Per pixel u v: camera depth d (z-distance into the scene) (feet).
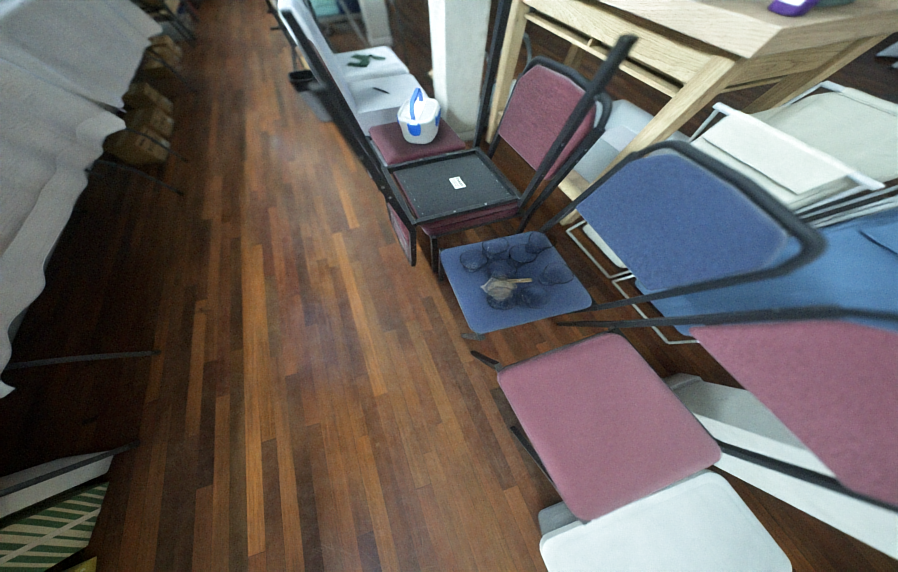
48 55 3.217
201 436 2.663
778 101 2.199
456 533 2.243
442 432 2.634
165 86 6.825
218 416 2.756
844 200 3.695
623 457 1.405
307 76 5.041
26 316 3.420
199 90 6.663
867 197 1.780
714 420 1.932
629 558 1.865
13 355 3.150
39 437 2.692
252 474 2.490
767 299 1.956
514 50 3.469
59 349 3.177
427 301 3.402
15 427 2.745
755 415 1.848
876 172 1.788
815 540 2.172
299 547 2.220
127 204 4.499
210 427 2.704
